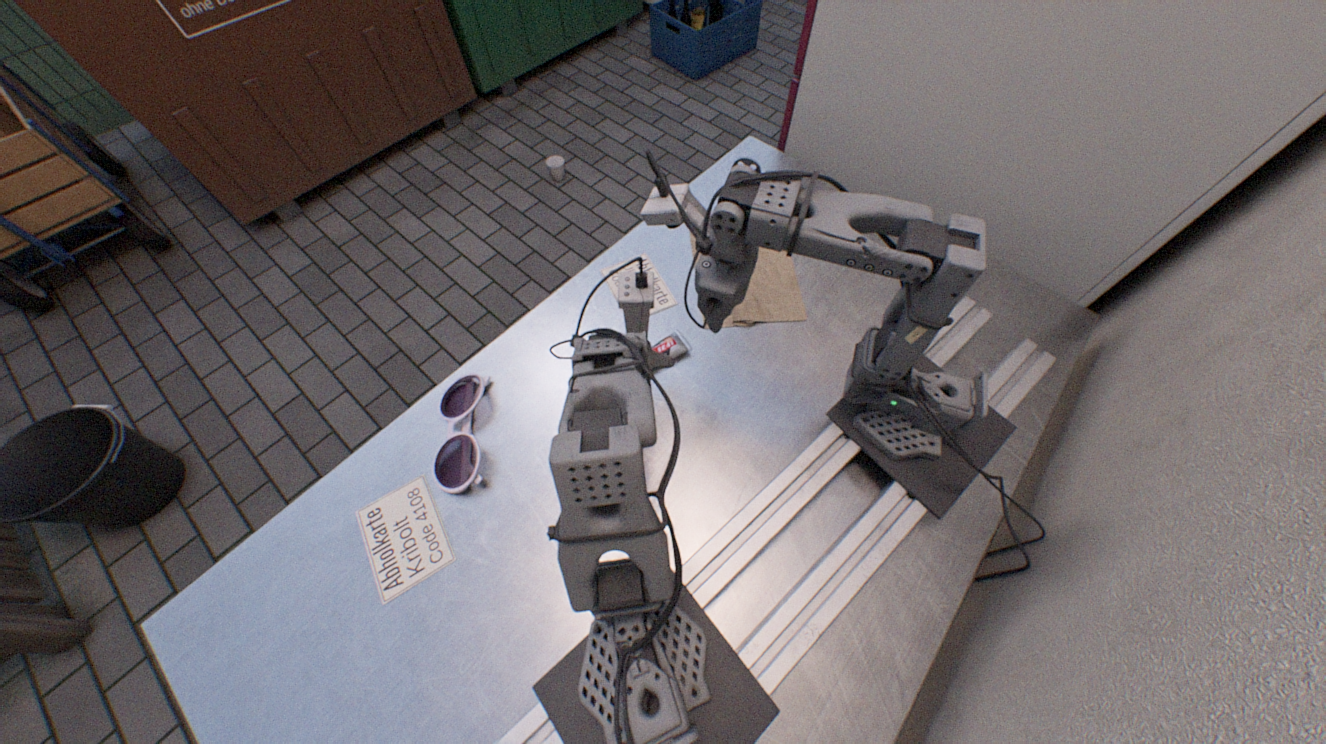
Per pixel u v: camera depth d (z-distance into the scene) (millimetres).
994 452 503
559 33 2405
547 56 2427
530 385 592
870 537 471
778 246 348
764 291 669
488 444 552
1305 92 461
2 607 1111
